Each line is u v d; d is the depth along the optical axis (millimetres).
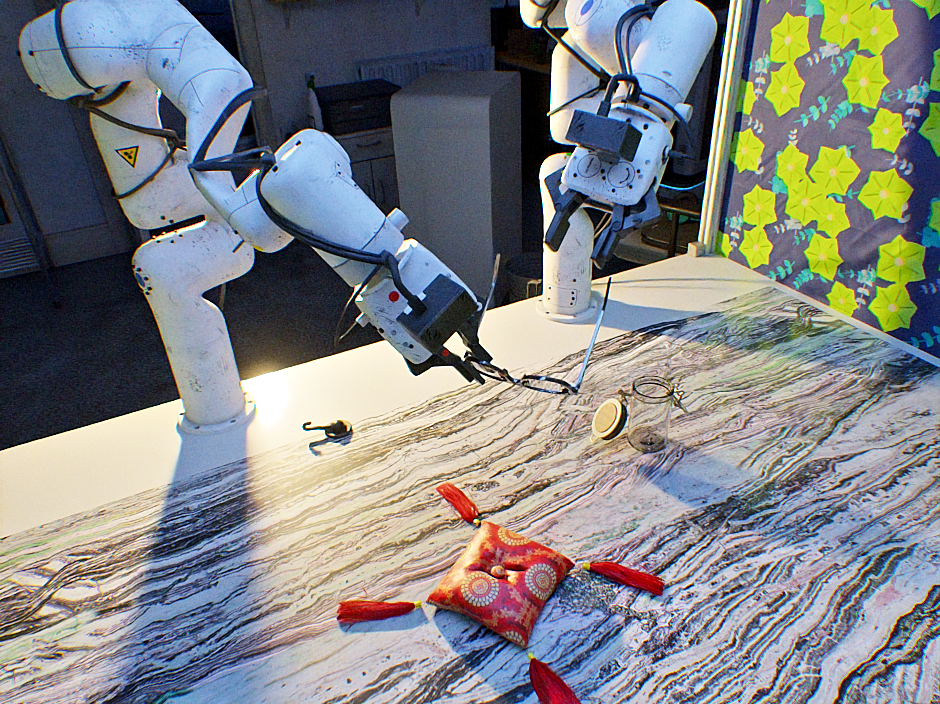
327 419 1183
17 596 893
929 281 1242
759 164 1493
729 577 875
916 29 1147
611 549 919
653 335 1365
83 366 2796
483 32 4159
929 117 1166
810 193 1403
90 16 742
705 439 1098
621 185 795
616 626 822
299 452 1109
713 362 1278
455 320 701
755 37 1416
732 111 1504
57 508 1028
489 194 2705
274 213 688
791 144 1411
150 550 949
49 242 3554
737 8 1399
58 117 3353
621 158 770
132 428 1182
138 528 984
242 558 930
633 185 790
